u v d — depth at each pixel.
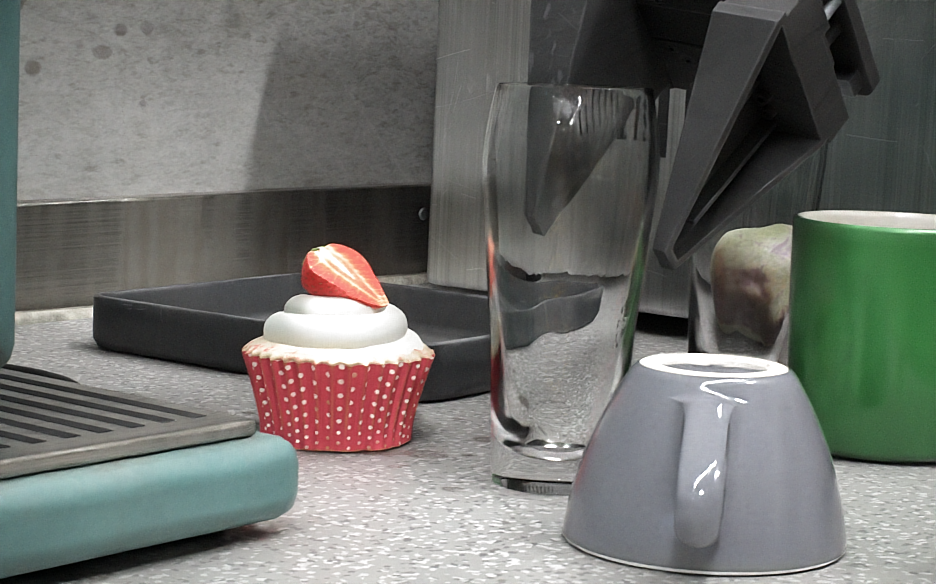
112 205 1.074
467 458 0.739
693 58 0.746
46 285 1.046
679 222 0.685
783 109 0.708
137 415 0.602
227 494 0.588
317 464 0.719
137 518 0.563
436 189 1.147
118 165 1.095
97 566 0.573
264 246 1.163
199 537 0.610
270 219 1.164
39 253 1.041
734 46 0.676
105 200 1.070
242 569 0.576
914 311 0.744
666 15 0.735
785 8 0.673
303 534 0.618
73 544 0.547
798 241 0.772
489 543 0.616
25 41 1.038
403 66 1.260
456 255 1.141
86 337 0.988
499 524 0.640
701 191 0.699
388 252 1.245
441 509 0.658
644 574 0.587
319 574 0.574
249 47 1.158
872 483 0.722
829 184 0.993
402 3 1.253
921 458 0.753
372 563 0.588
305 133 1.201
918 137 0.962
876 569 0.602
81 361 0.918
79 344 0.966
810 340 0.765
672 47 0.747
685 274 1.048
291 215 1.177
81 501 0.548
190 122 1.131
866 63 0.718
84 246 1.063
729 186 0.709
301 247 1.187
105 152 1.087
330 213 1.202
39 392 0.633
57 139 1.061
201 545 0.601
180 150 1.127
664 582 0.579
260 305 1.044
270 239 1.166
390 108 1.255
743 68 0.673
